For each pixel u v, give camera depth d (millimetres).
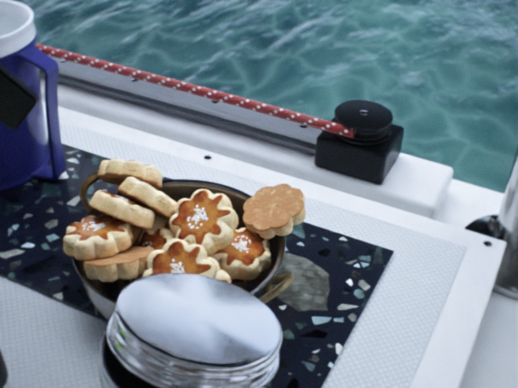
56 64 583
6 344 489
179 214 502
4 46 561
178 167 673
